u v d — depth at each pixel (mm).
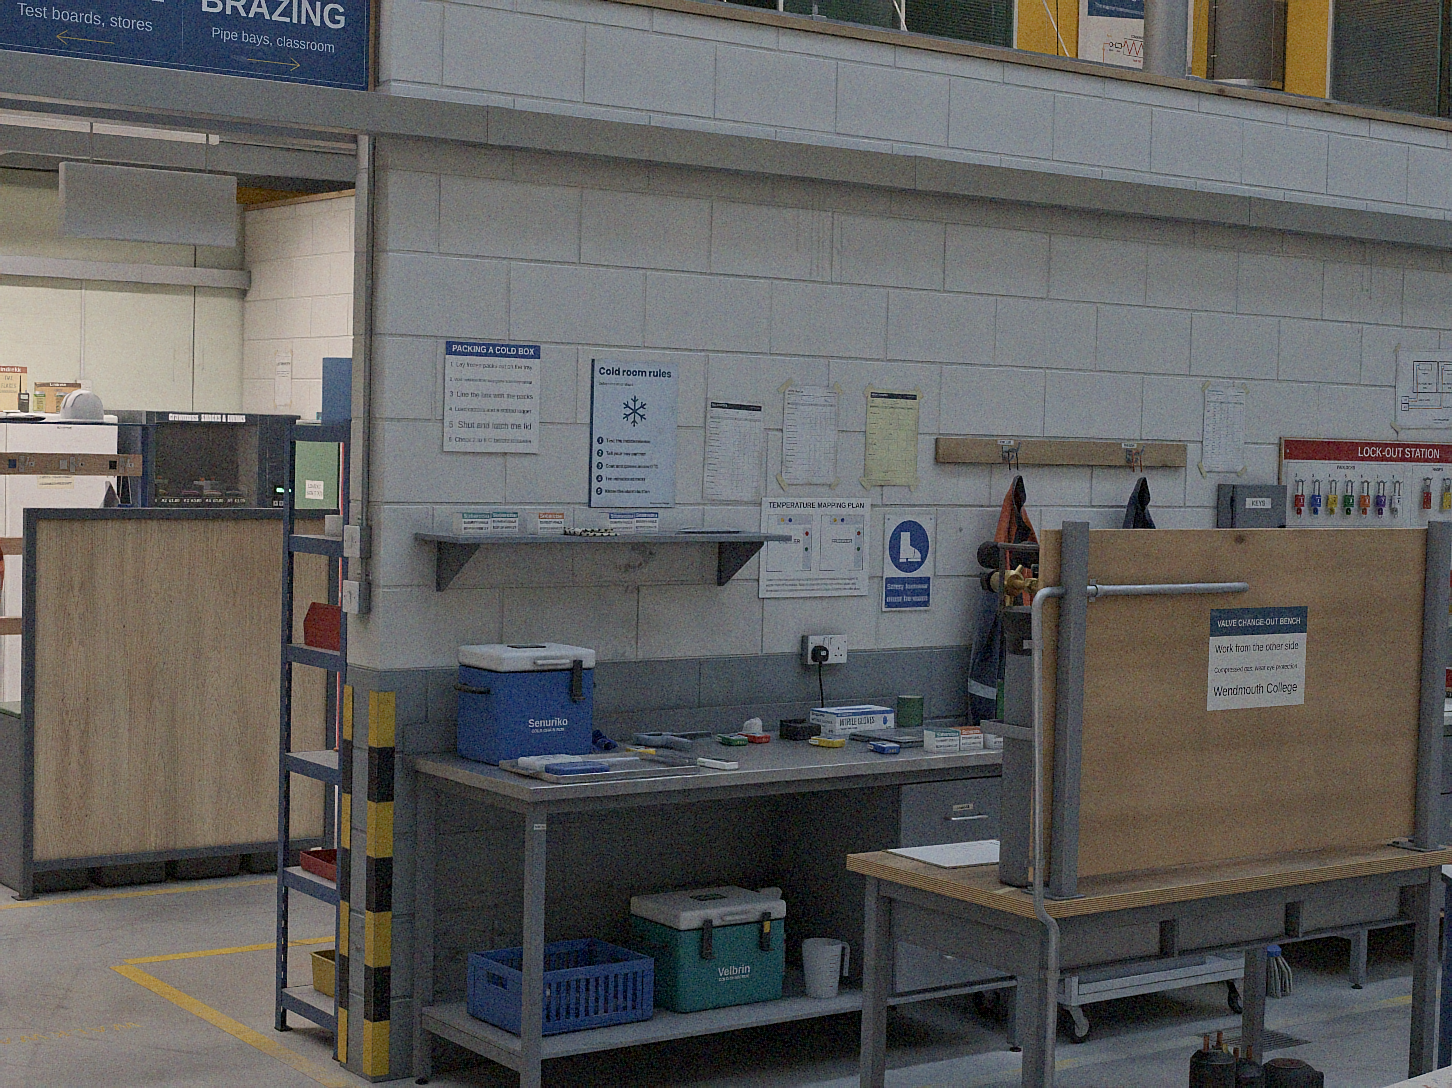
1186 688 4792
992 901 4626
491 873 6548
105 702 8800
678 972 6354
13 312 12816
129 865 8979
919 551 7387
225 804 9107
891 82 7220
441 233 6342
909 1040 6978
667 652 6853
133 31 5900
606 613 6722
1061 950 4691
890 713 7122
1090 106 7715
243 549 9091
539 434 6559
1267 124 8221
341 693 6536
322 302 12757
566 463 6616
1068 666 4547
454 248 6368
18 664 12273
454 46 6332
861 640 7276
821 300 7110
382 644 6309
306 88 5979
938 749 6658
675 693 6878
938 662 7466
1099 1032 7129
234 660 9095
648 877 6860
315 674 9300
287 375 13117
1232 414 8190
